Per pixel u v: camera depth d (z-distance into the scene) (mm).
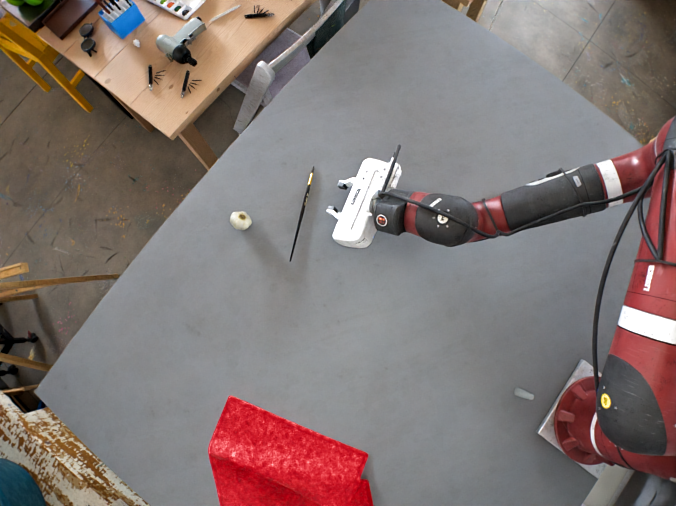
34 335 1612
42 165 1763
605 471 1208
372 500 743
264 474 727
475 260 826
